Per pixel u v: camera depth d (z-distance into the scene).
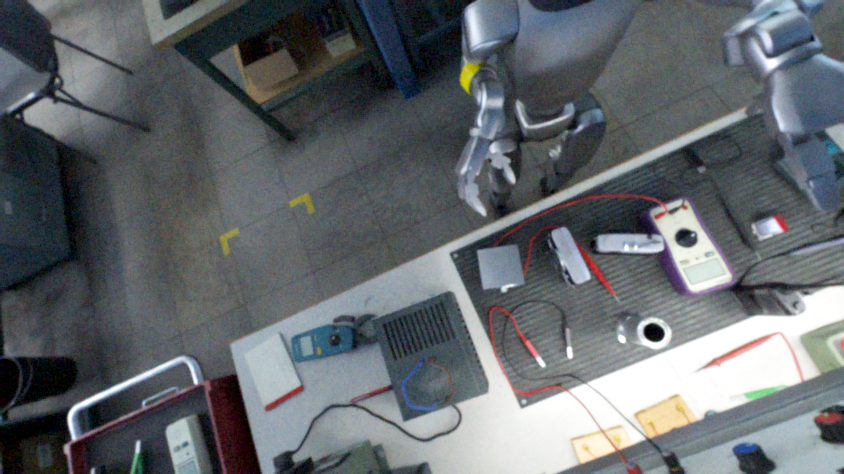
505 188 1.157
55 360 1.886
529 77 0.677
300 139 1.964
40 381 1.774
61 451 1.738
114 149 2.244
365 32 1.515
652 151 0.775
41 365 1.804
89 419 1.774
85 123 2.349
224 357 1.783
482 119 0.707
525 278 0.771
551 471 0.689
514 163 1.013
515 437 0.714
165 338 1.877
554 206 0.791
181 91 2.228
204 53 1.332
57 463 1.703
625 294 0.725
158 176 2.122
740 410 0.406
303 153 1.941
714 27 1.619
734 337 0.673
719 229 0.714
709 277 0.664
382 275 0.844
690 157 0.742
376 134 1.870
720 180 0.732
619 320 0.713
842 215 0.671
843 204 0.679
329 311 0.853
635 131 1.595
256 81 1.612
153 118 2.230
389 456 0.756
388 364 0.693
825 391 0.380
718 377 0.665
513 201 1.643
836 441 0.313
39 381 1.769
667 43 1.648
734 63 0.482
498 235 0.803
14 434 1.738
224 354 1.787
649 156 0.774
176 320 1.886
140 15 2.460
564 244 0.698
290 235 1.851
